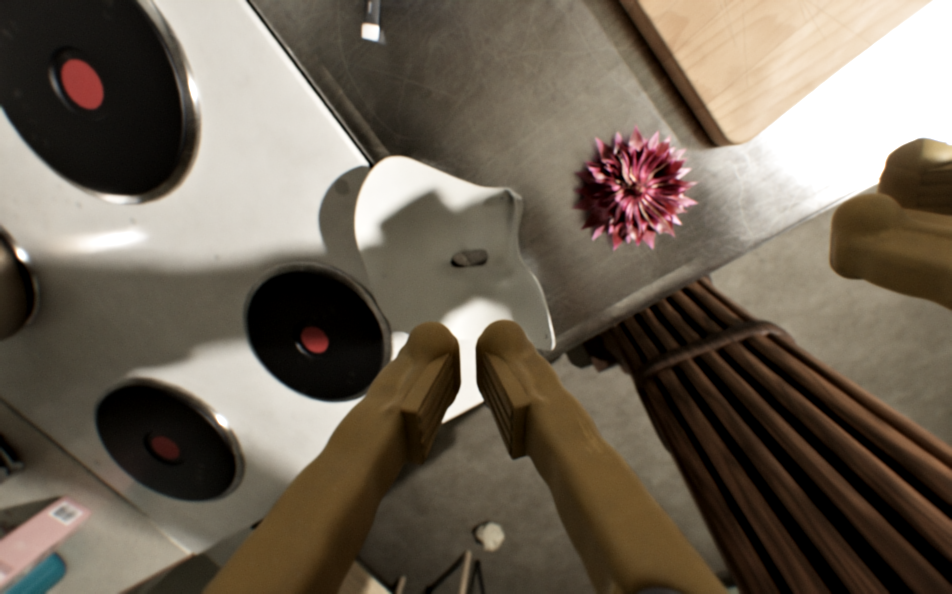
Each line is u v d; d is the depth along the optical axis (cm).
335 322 31.4
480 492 161.4
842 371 122.4
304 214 29.1
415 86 24.9
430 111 25.4
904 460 30.4
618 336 72.7
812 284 113.5
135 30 24.9
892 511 28.4
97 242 32.2
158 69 25.6
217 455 39.1
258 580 5.6
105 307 34.7
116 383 37.6
